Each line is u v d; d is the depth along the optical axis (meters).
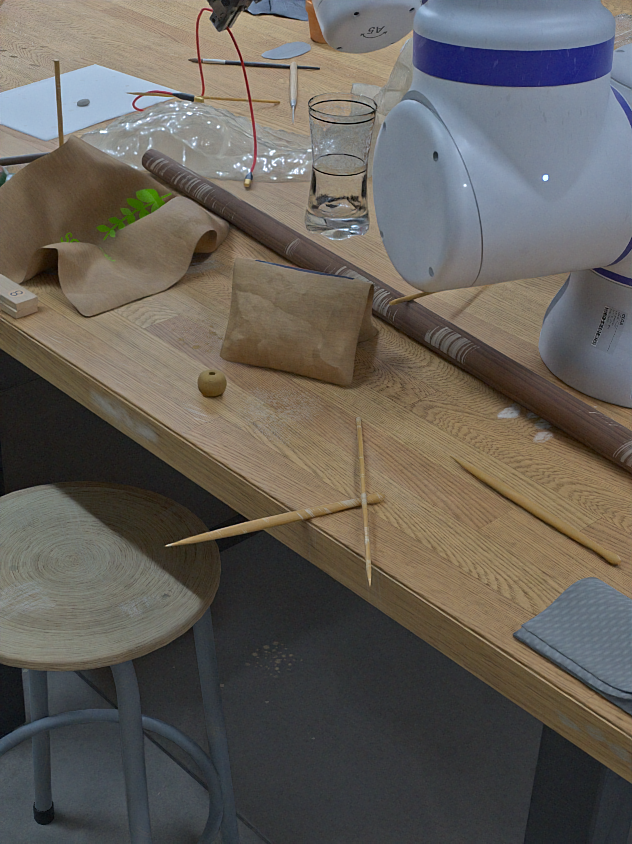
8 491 2.513
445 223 1.102
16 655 1.337
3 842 1.846
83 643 1.352
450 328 1.321
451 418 1.245
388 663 2.167
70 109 1.862
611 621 0.996
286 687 2.114
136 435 1.258
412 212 1.154
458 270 1.126
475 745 2.027
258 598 2.288
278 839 1.867
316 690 2.111
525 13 1.063
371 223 1.593
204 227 1.446
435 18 1.094
